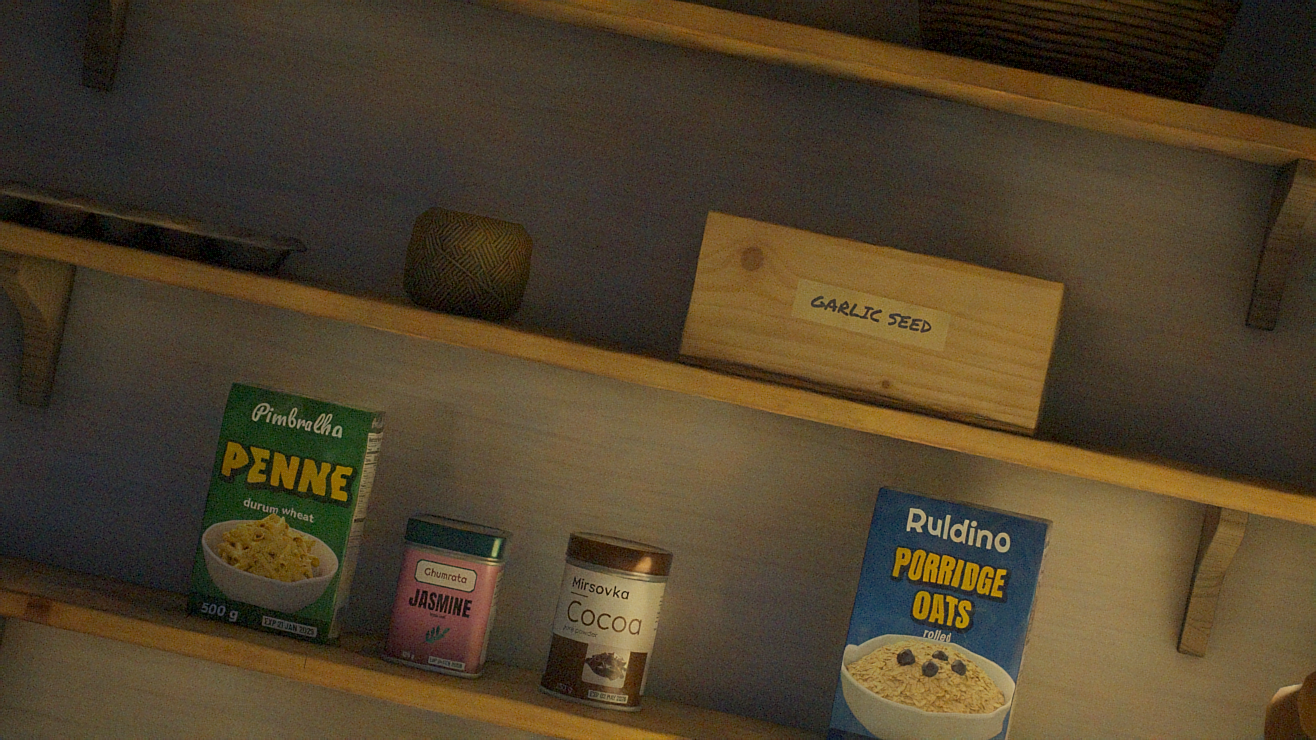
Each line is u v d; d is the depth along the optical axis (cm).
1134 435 294.2
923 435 274.8
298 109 300.2
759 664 297.4
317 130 300.0
